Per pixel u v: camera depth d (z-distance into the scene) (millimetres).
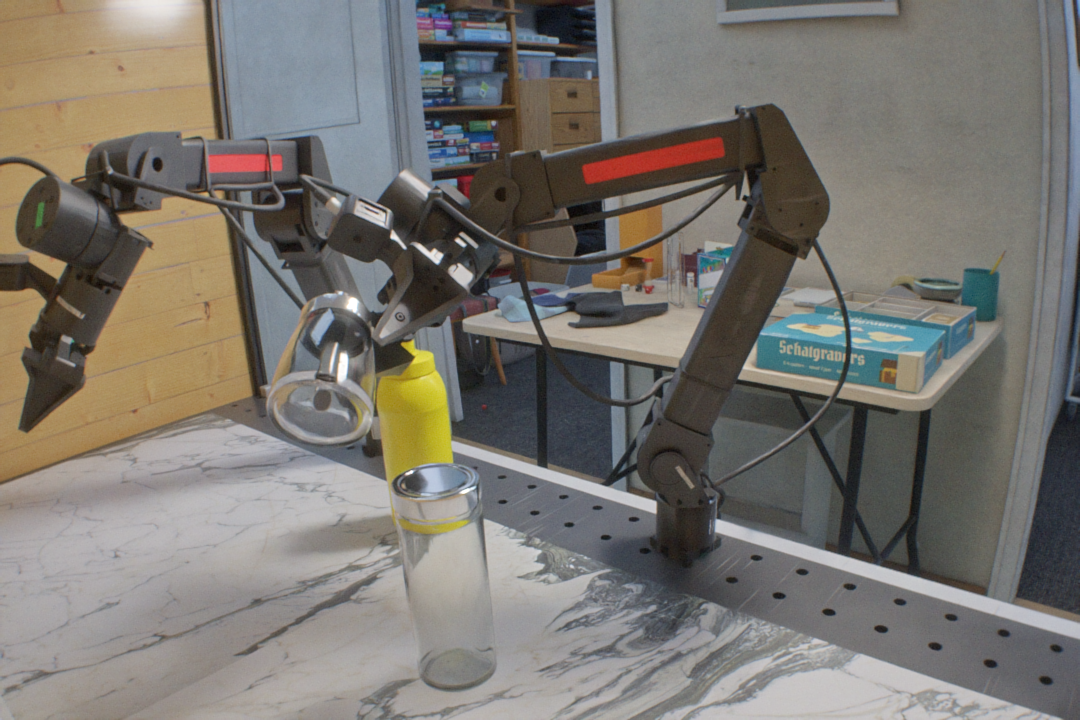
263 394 1391
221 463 1102
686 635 667
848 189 1750
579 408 3394
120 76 1094
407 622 711
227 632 704
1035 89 1383
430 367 817
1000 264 1563
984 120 1484
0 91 955
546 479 999
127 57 1093
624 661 640
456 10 3813
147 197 631
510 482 989
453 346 3222
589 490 961
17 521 947
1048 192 1427
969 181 1553
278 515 934
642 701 591
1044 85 1353
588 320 1650
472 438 3137
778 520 1936
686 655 641
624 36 2009
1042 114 1392
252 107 2898
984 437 1702
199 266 1277
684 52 1911
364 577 790
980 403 1687
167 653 673
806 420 1608
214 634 701
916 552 1789
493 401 3549
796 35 1703
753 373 1283
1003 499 1708
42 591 777
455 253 608
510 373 3941
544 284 4427
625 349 1447
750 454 2163
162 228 1212
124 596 767
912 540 1776
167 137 650
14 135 992
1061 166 1392
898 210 1685
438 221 700
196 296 1285
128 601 758
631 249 606
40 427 1122
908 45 1538
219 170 725
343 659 662
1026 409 1600
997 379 1643
